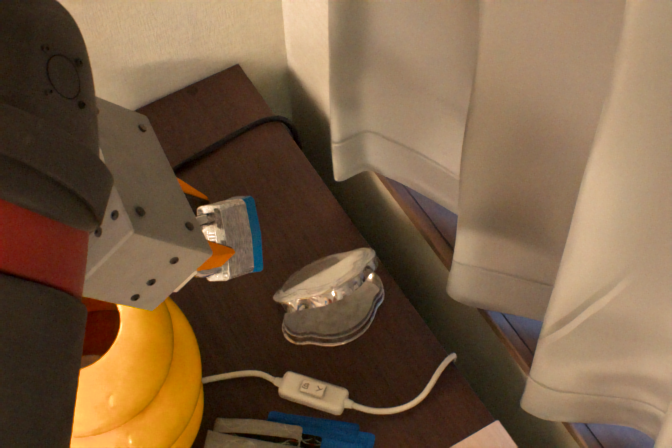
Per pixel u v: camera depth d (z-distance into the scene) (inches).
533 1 27.98
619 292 30.91
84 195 17.34
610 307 31.65
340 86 38.94
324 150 51.04
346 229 43.33
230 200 30.81
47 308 16.45
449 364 40.04
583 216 28.21
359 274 39.31
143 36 44.28
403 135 40.70
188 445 36.20
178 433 34.44
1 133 16.42
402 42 36.88
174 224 26.19
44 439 16.16
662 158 26.11
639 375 34.22
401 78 38.22
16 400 15.80
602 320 32.27
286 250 42.86
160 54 45.55
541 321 39.63
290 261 42.58
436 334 48.36
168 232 25.71
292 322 41.06
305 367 40.10
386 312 41.27
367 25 37.07
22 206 16.47
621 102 24.68
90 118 18.12
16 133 16.52
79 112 17.78
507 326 40.16
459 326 45.26
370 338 40.69
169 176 27.63
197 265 26.81
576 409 36.54
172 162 45.31
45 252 16.69
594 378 34.77
